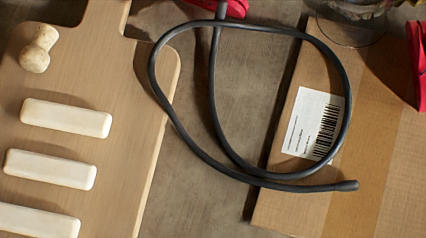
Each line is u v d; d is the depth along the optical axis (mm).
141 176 878
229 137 914
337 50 949
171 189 892
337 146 896
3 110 909
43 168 868
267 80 939
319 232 868
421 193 883
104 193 872
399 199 881
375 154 900
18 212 850
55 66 928
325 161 890
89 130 885
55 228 843
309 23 962
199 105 929
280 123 915
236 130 917
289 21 968
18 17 974
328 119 916
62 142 894
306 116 918
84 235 854
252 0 979
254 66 946
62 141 894
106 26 947
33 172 867
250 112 925
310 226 871
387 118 916
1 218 847
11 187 875
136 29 966
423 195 882
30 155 873
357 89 930
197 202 886
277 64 947
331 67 941
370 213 875
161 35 963
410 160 897
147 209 883
